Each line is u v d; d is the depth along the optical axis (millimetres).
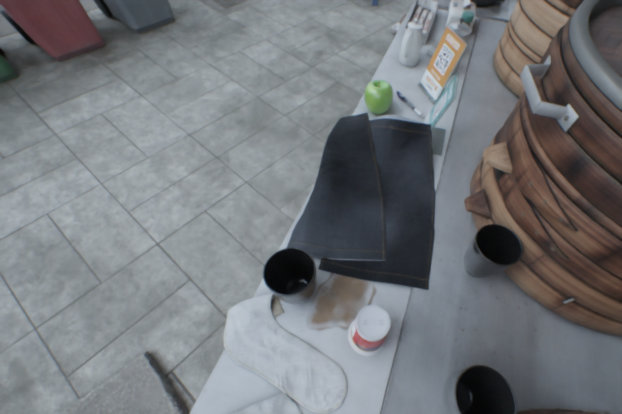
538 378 453
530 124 412
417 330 480
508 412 352
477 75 874
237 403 414
